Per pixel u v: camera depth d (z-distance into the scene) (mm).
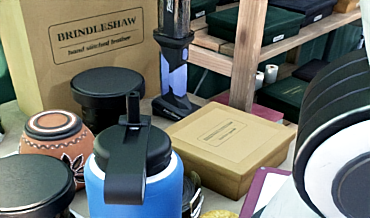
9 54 766
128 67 825
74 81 710
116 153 369
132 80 716
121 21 761
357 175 256
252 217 432
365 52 306
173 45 724
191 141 664
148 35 815
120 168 352
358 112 249
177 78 770
